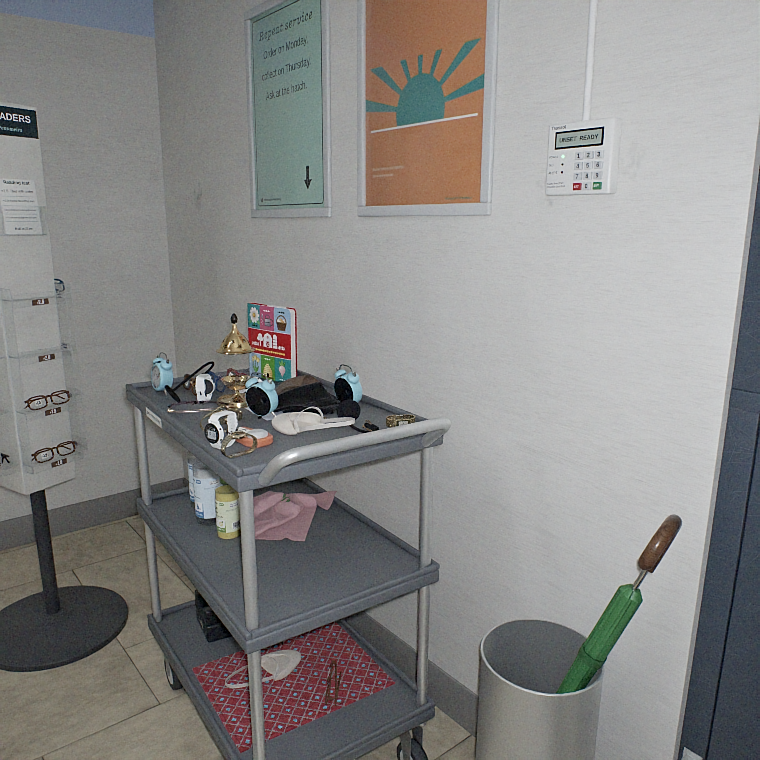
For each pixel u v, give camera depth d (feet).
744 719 3.731
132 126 8.720
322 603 4.271
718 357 3.503
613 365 4.013
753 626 3.619
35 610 7.108
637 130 3.671
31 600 7.364
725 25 3.227
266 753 4.523
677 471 3.782
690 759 4.006
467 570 5.330
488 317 4.759
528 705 3.763
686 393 3.673
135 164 8.838
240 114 7.165
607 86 3.773
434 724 5.669
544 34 4.048
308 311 6.651
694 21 3.340
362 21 5.306
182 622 6.029
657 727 4.124
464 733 5.566
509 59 4.282
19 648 6.505
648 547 3.341
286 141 6.496
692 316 3.583
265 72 6.619
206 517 5.333
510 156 4.394
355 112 5.608
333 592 4.401
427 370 5.363
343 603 4.240
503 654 4.452
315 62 5.931
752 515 3.541
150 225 9.120
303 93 6.149
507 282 4.573
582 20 3.833
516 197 4.405
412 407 5.581
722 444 3.609
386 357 5.761
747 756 3.745
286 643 5.714
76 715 5.736
